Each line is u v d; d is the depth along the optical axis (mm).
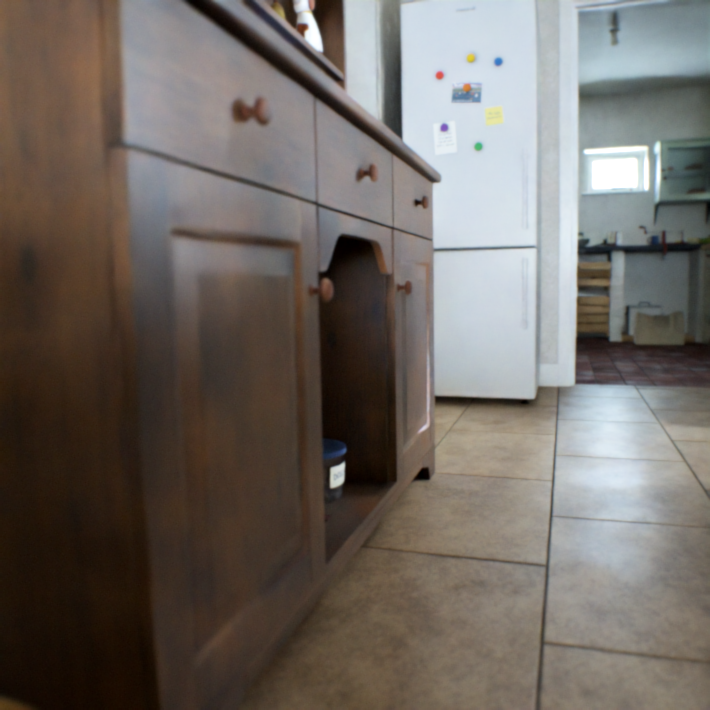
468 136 2801
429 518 1526
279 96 831
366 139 1198
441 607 1097
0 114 576
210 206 676
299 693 865
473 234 2843
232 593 736
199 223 656
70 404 587
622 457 2012
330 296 938
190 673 649
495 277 2834
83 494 594
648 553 1289
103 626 606
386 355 1432
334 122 1031
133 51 546
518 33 2685
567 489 1714
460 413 2768
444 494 1699
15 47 563
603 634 993
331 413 1480
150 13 567
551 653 946
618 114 6200
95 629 610
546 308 3423
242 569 759
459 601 1117
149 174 574
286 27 1444
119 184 547
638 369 4035
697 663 902
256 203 777
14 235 586
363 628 1034
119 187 547
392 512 1572
